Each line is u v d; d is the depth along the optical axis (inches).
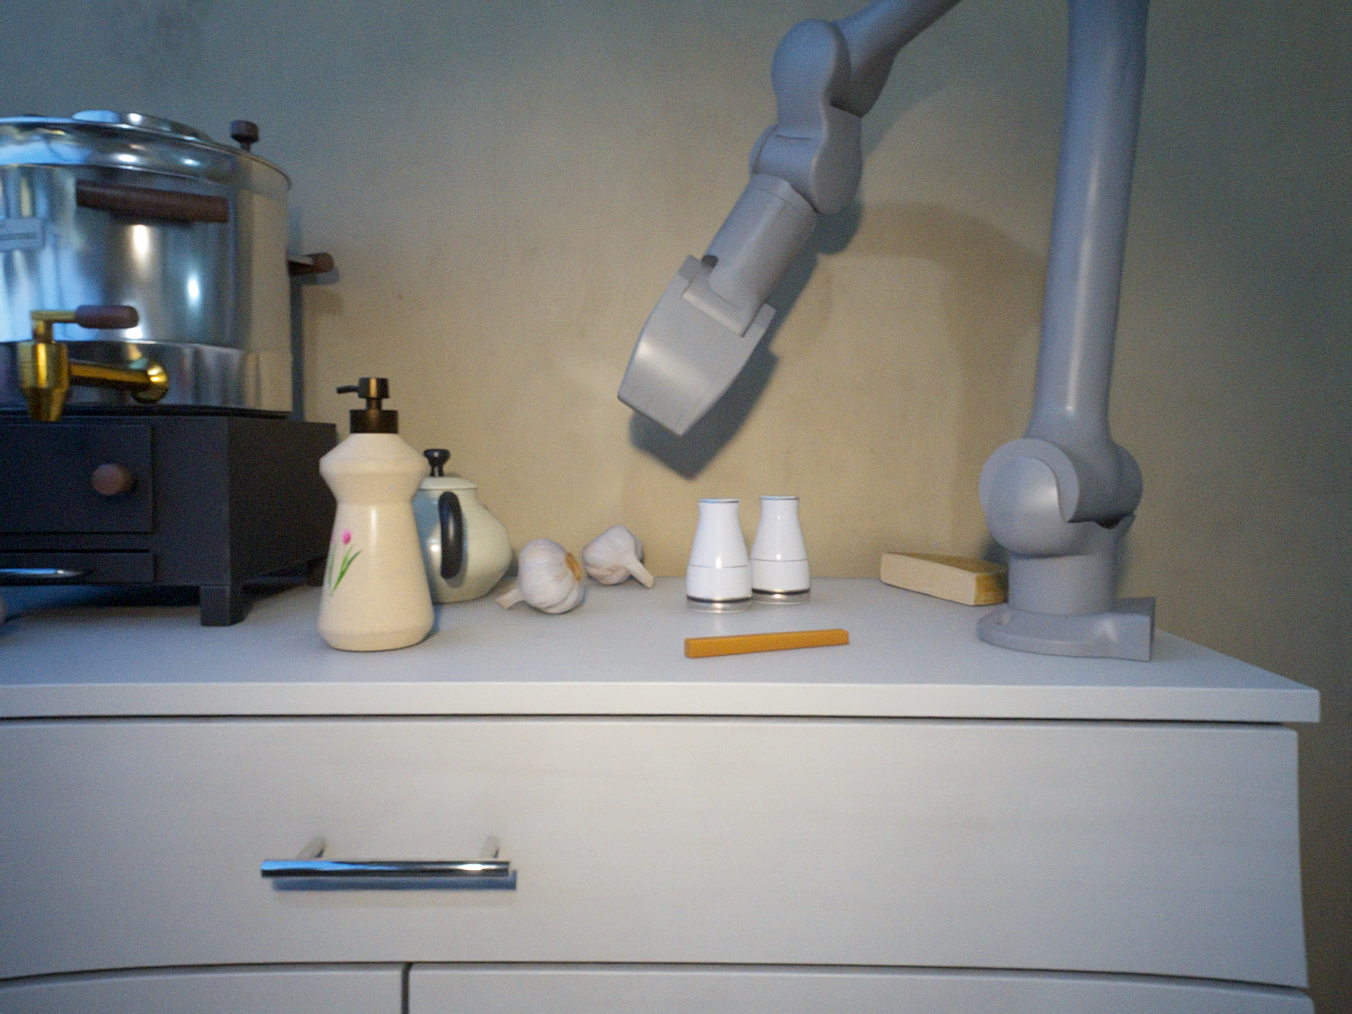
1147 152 37.33
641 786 21.26
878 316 37.75
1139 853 21.13
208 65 37.80
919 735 21.10
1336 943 38.44
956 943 21.28
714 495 38.14
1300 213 37.33
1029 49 37.25
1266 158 37.27
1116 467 25.08
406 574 24.83
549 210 37.80
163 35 37.79
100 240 27.95
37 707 21.61
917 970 21.46
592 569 35.31
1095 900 21.19
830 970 21.43
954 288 37.66
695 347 29.32
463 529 29.45
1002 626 25.40
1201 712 21.18
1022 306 37.64
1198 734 21.00
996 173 37.45
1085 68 24.40
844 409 37.92
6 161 28.11
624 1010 21.38
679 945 21.38
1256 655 38.04
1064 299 24.91
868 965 21.65
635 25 37.46
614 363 38.00
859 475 38.01
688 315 29.37
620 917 21.38
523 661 23.43
